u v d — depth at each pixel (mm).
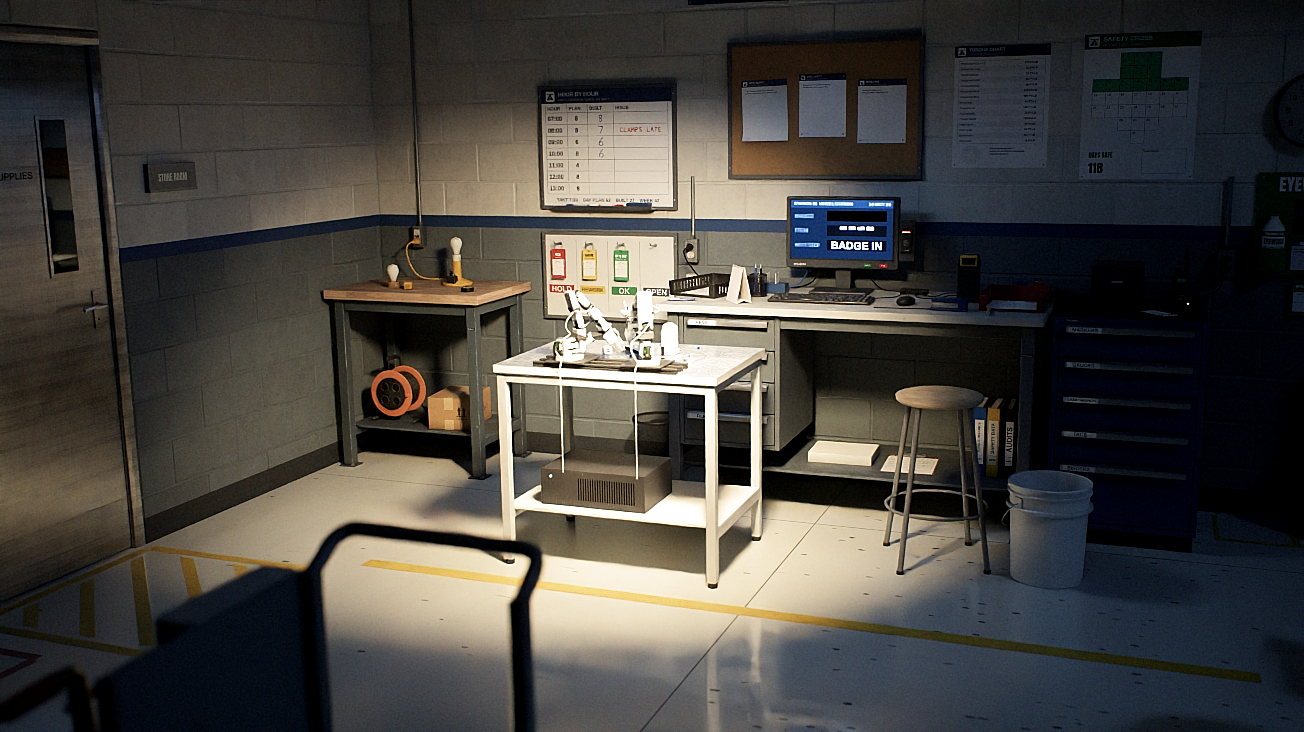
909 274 5794
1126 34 5286
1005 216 5595
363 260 6660
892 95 5655
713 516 4641
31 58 4654
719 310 5394
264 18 5821
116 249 5063
